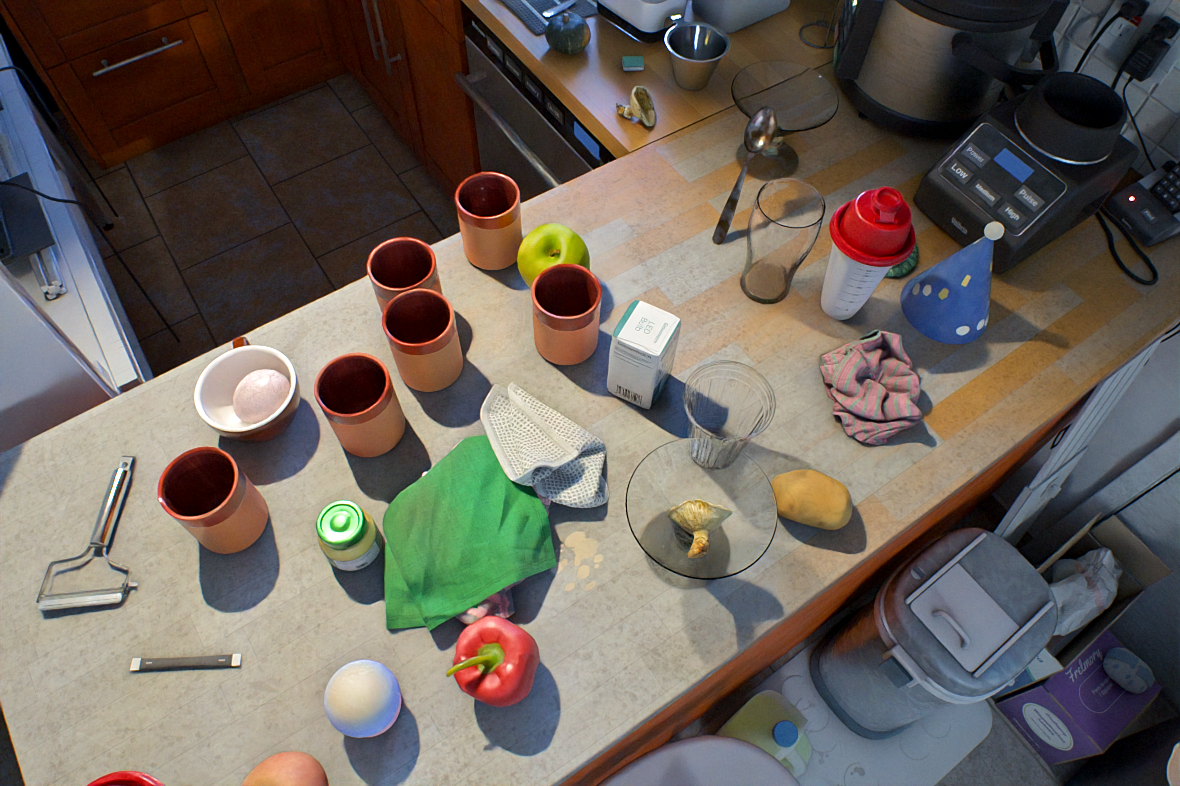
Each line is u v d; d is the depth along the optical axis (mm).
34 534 864
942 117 1170
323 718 776
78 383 1027
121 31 2073
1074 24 1168
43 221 1253
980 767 1610
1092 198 1052
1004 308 1055
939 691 1256
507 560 814
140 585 838
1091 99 1035
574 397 969
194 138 2493
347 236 2295
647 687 800
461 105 1787
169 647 807
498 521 836
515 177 1745
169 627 817
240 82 2403
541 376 983
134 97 2232
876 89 1183
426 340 994
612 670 807
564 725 779
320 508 889
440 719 779
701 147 1196
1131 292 1075
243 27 2261
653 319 886
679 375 989
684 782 1018
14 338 921
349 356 872
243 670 797
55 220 1307
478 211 1063
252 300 2173
